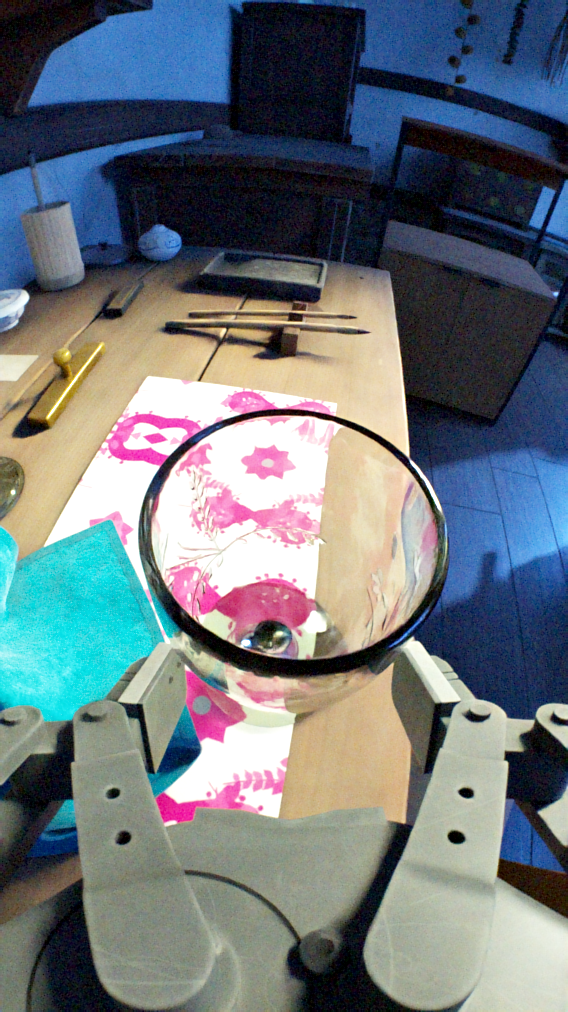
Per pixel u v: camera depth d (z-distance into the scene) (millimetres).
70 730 75
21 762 61
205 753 169
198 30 660
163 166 571
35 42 253
